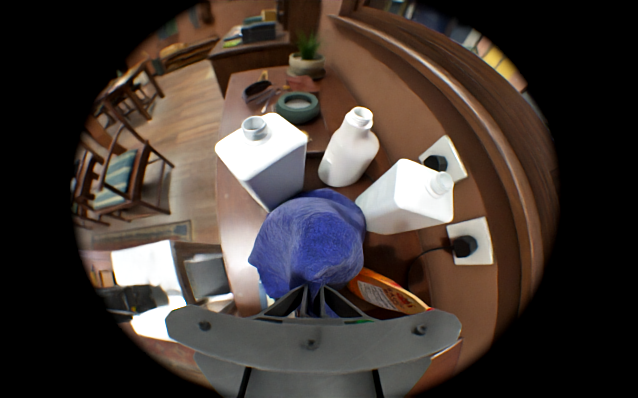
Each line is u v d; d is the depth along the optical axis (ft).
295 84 1.377
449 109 0.635
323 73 1.661
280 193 0.867
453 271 0.781
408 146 1.077
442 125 0.727
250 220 1.037
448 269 0.828
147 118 4.054
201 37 4.837
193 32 4.191
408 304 0.413
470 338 0.460
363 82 1.334
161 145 3.879
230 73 2.301
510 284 0.353
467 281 0.653
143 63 2.428
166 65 5.493
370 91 1.290
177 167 3.681
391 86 1.006
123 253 0.912
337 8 0.993
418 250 1.064
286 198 1.020
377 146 0.816
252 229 1.018
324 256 0.387
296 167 0.738
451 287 0.778
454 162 0.694
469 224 0.650
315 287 0.327
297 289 0.327
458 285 0.719
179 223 3.183
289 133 0.578
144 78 4.914
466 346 0.452
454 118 0.628
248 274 0.914
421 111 0.841
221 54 1.790
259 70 1.680
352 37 1.119
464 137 0.611
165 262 0.997
